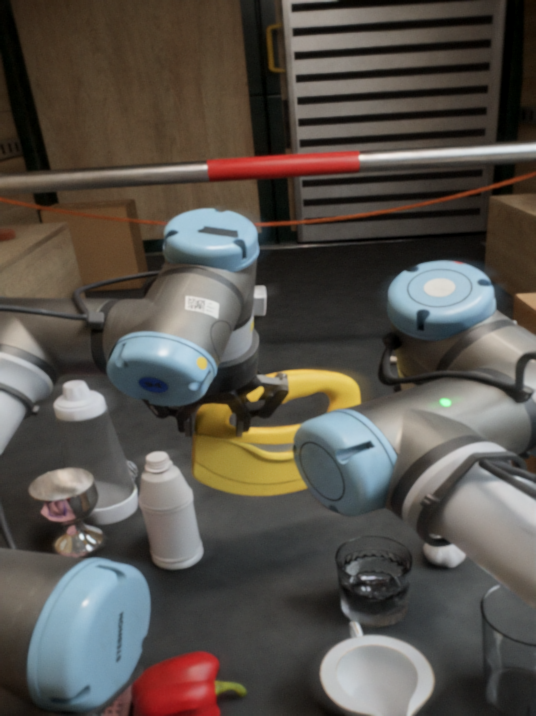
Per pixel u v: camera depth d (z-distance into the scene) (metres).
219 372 0.551
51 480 0.955
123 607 0.310
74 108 2.587
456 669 0.724
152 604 0.846
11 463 1.210
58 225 2.059
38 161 2.620
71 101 2.574
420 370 0.462
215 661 0.682
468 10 2.377
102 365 0.434
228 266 0.458
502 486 0.297
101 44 2.479
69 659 0.274
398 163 1.113
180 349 0.401
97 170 1.118
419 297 0.416
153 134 2.638
